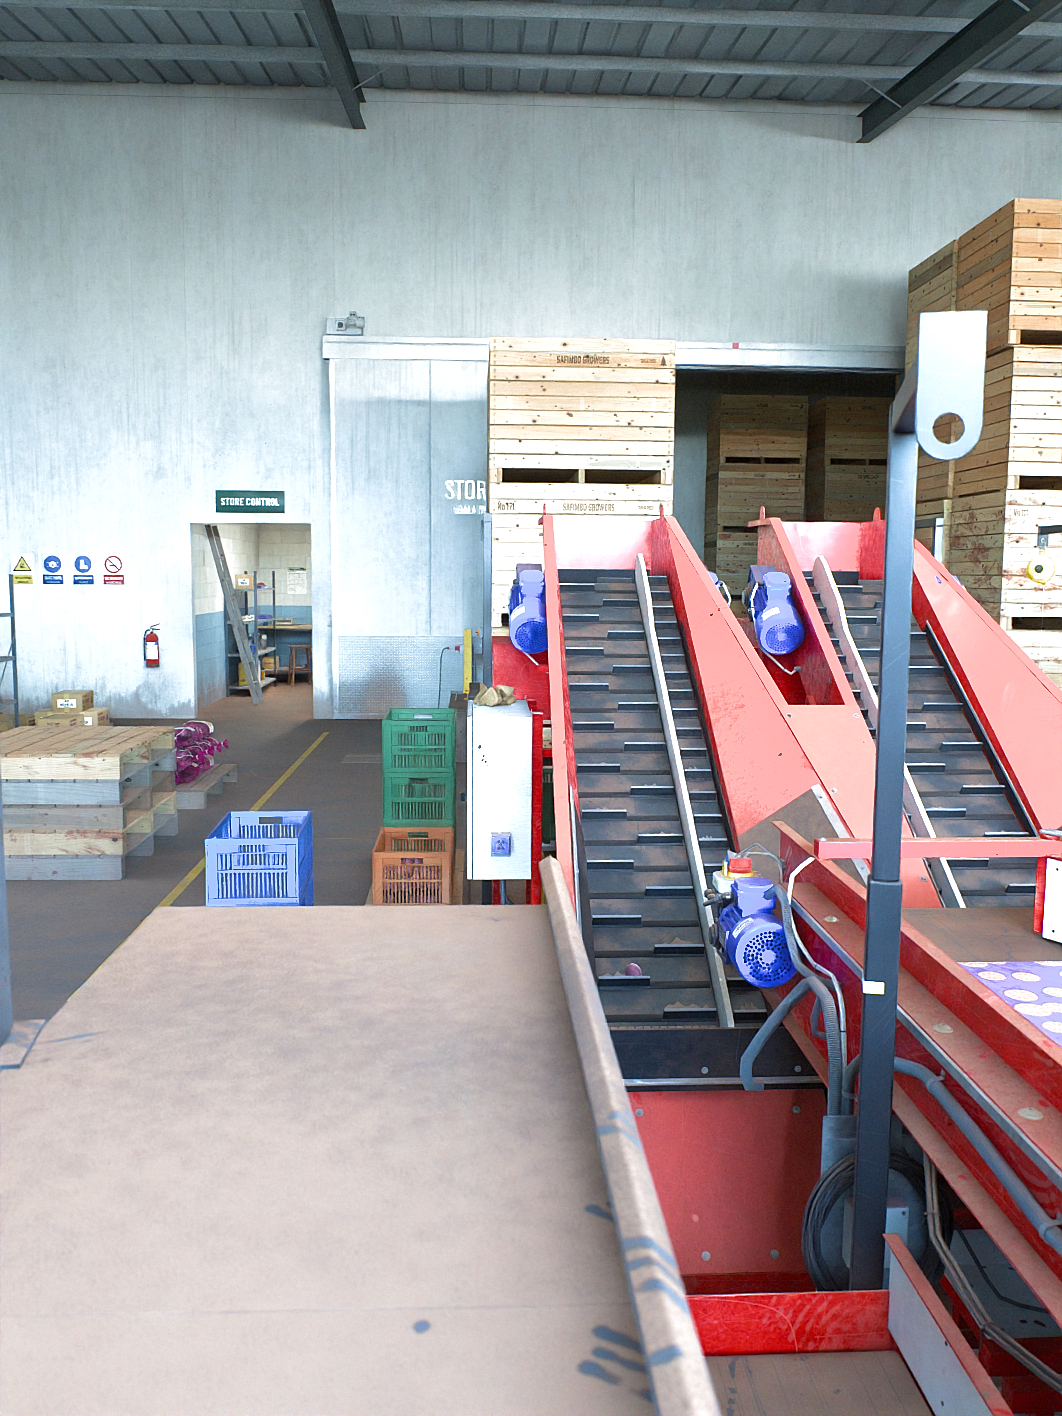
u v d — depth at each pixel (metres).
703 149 13.419
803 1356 1.850
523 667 5.246
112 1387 0.762
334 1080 1.234
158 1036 1.346
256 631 16.211
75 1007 1.433
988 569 10.668
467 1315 0.842
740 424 21.212
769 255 13.591
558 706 4.221
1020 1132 1.576
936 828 4.097
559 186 13.387
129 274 13.261
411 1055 1.300
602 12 10.495
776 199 13.523
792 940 2.593
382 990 1.502
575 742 4.393
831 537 5.861
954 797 4.225
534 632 4.885
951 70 10.751
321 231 13.313
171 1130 1.119
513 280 13.480
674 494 22.689
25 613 13.632
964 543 11.192
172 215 13.211
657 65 11.952
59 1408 0.742
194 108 13.092
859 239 13.621
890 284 13.698
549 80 12.789
